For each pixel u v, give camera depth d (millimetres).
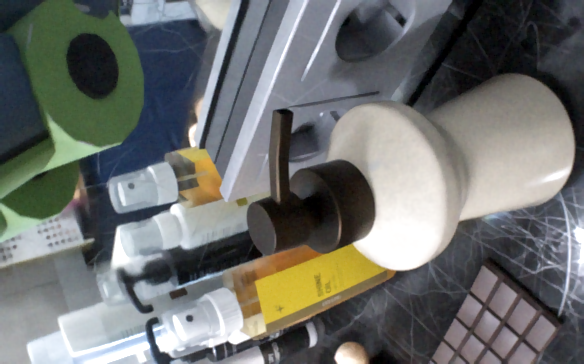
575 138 220
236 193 250
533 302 259
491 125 190
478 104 199
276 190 152
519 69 240
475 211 194
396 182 161
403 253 173
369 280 353
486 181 185
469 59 268
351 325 443
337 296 337
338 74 203
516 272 273
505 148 188
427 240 165
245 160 227
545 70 226
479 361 305
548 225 246
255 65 201
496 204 198
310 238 173
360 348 403
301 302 320
